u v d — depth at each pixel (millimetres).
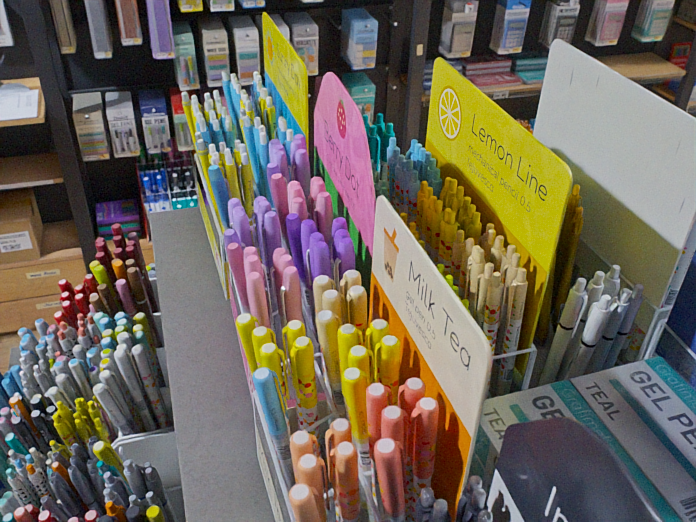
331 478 376
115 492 544
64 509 601
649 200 513
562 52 583
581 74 564
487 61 2603
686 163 473
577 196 542
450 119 547
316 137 569
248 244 510
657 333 517
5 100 2114
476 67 2599
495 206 498
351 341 385
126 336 645
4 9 2105
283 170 547
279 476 418
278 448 421
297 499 321
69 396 707
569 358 516
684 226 485
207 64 2239
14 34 2184
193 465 510
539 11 2671
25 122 2026
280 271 463
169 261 713
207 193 683
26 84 2228
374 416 352
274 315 563
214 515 477
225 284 657
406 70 2653
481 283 454
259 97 668
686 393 436
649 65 2801
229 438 531
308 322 506
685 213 482
